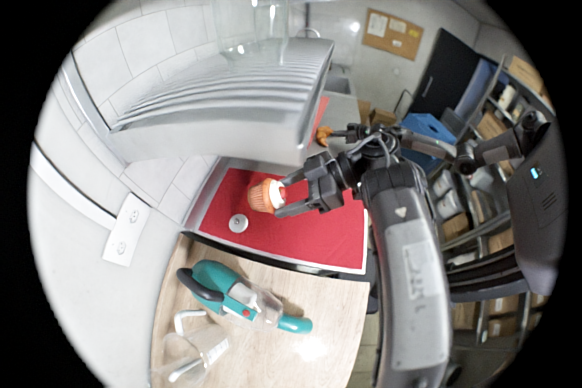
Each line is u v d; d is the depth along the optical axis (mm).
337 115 849
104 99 98
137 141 134
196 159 456
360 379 664
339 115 851
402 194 146
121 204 208
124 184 212
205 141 121
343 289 413
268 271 441
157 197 319
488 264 210
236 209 523
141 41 102
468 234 811
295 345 322
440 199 1468
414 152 1206
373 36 1126
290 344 324
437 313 63
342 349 311
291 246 464
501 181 658
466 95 1079
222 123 101
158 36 133
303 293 409
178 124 105
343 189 255
